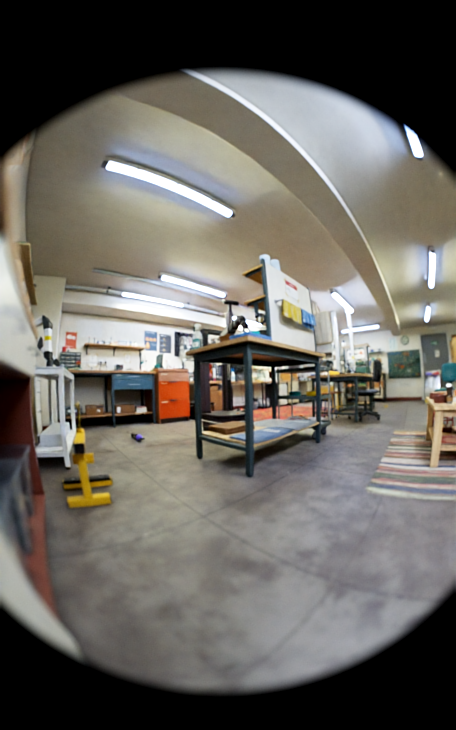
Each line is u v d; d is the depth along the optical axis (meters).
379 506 0.746
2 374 0.450
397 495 0.778
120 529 0.725
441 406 0.900
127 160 0.953
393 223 1.429
